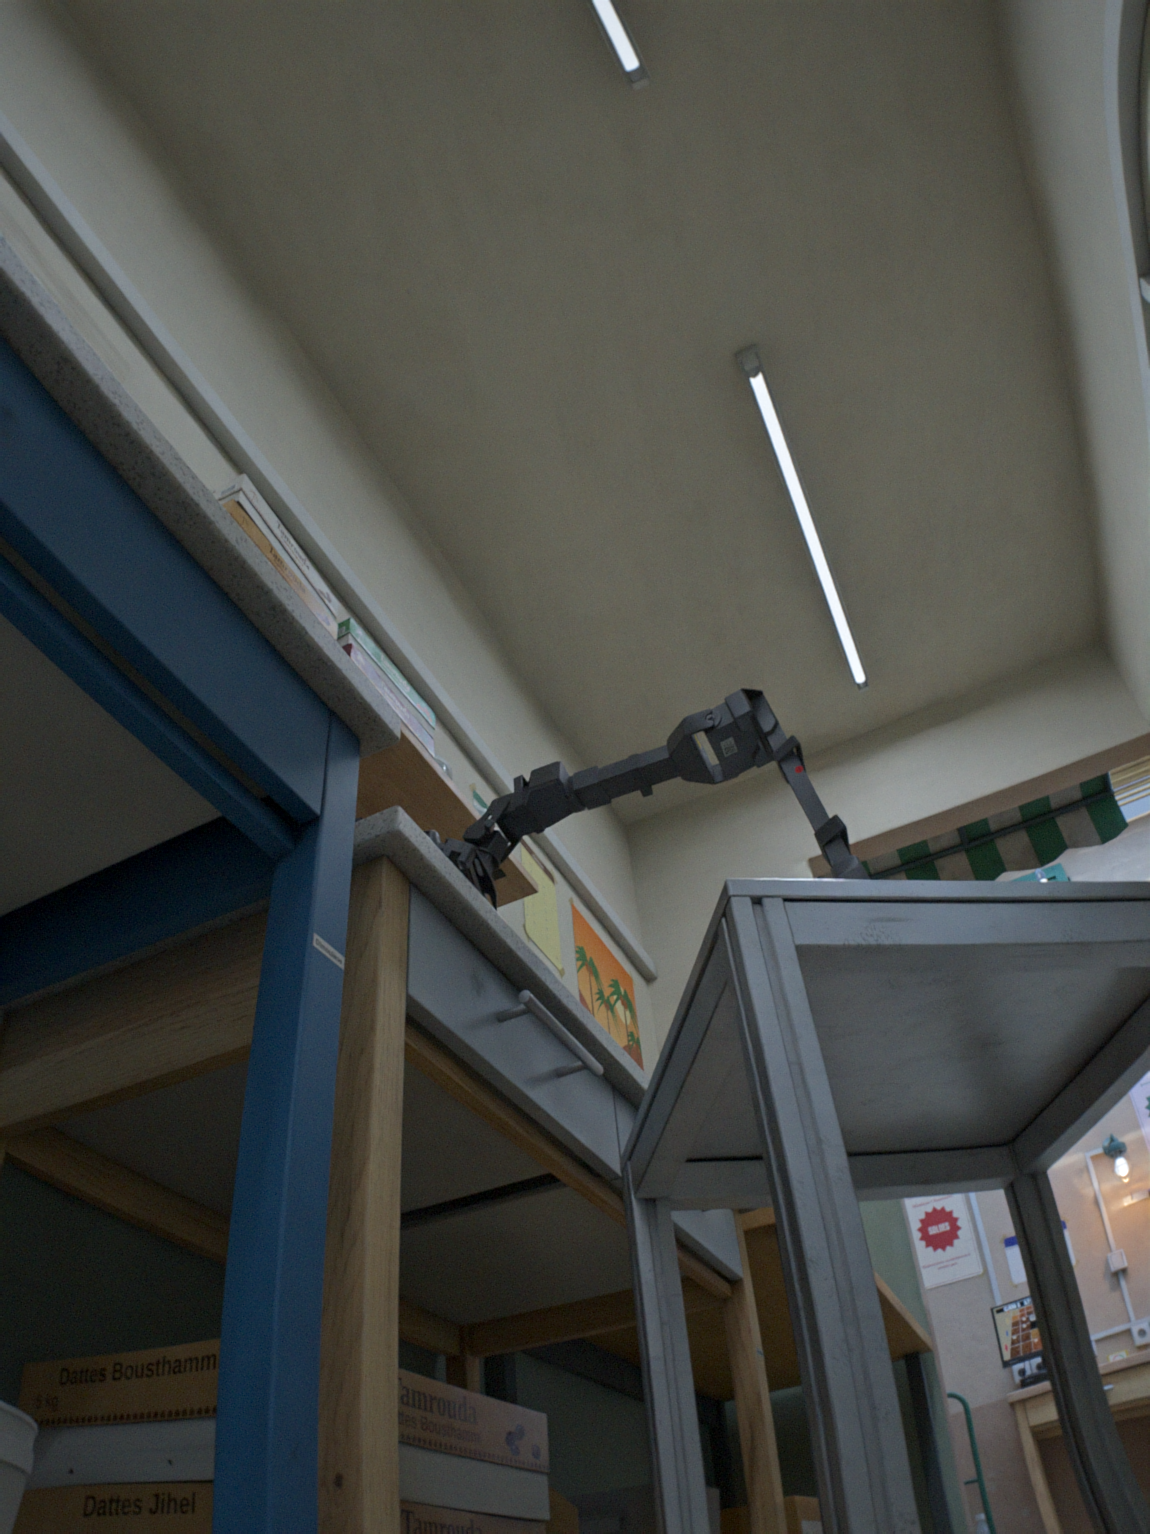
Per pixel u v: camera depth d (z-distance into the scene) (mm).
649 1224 1014
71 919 822
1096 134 1731
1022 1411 3573
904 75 2063
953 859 3955
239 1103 973
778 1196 618
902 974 823
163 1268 1151
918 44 2010
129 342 1744
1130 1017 918
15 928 855
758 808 3606
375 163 2171
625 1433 2109
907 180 2246
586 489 2800
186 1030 867
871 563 3046
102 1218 1097
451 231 2293
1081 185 1912
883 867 4041
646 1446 2179
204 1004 874
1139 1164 4283
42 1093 910
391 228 2278
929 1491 2154
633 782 1286
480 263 2350
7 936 854
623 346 2517
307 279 2346
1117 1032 938
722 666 3302
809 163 2218
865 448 2766
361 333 2450
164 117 2042
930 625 3236
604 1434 2019
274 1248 539
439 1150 1079
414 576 2660
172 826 743
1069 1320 982
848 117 2139
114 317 1721
